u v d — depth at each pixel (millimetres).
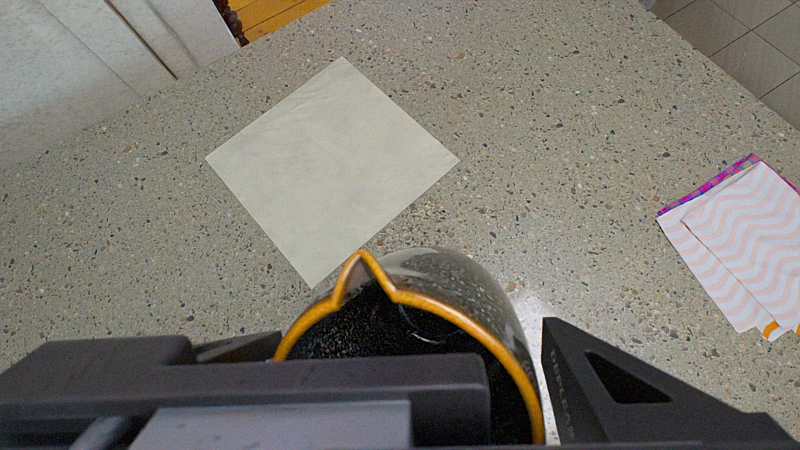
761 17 1626
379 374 59
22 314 499
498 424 124
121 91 709
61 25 582
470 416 58
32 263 523
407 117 559
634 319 443
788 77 1517
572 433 93
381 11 636
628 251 470
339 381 59
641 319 443
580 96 551
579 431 88
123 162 569
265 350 107
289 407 58
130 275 507
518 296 461
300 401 58
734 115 523
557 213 494
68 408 61
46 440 67
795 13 1620
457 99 565
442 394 56
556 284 463
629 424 75
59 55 607
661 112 533
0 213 554
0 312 502
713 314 439
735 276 444
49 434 68
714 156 505
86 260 519
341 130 560
